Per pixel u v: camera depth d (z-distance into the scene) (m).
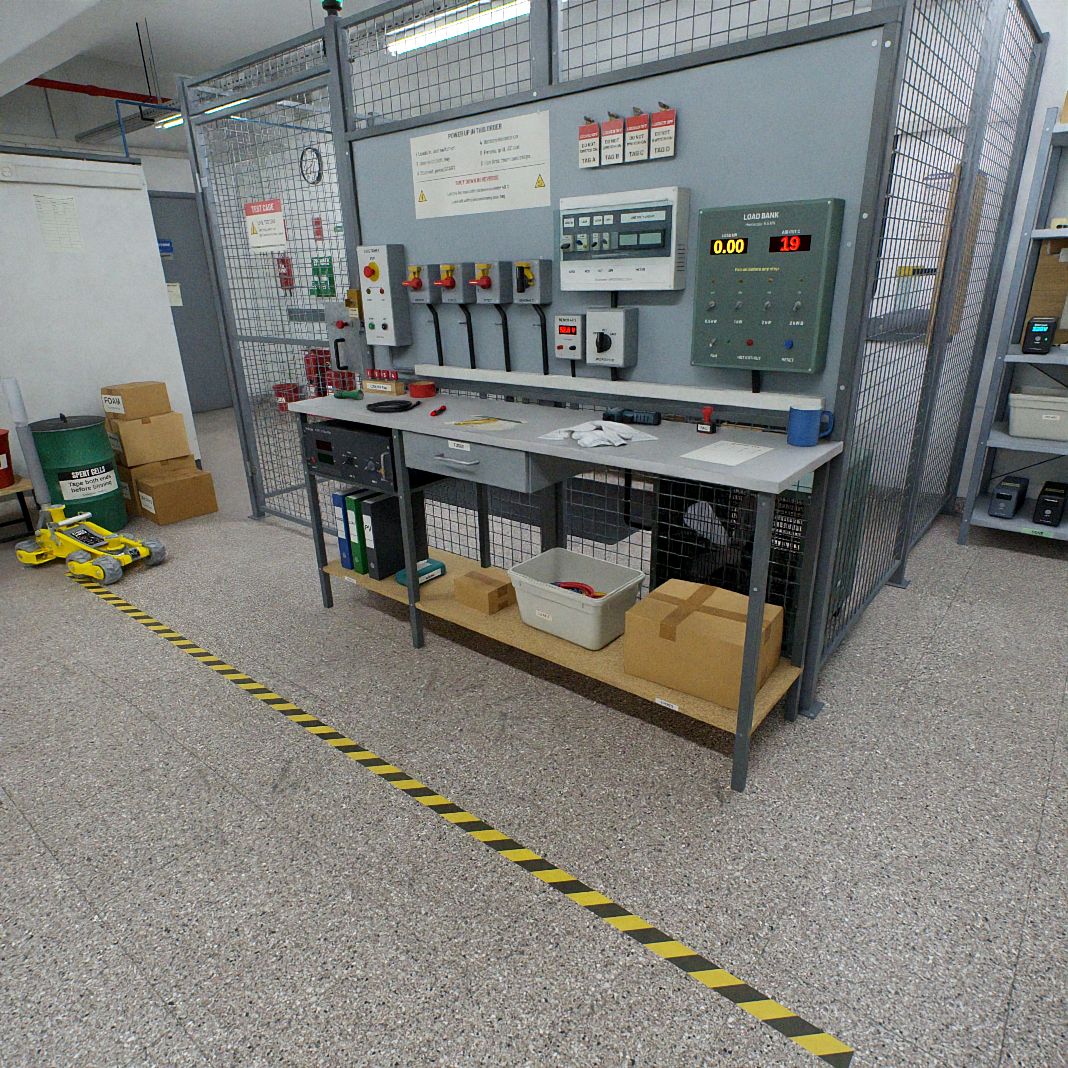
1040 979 1.335
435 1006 1.320
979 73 2.251
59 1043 1.275
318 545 2.812
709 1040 1.248
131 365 4.307
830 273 1.680
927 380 2.649
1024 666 2.354
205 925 1.500
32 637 2.750
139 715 2.234
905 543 2.897
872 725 2.079
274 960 1.418
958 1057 1.209
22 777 1.968
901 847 1.645
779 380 1.884
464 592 2.463
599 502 4.122
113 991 1.366
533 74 2.115
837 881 1.560
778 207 1.675
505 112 2.179
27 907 1.556
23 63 4.066
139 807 1.842
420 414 2.337
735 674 1.816
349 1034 1.275
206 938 1.470
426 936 1.460
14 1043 1.277
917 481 2.799
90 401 4.173
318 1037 1.272
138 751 2.063
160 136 6.478
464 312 2.480
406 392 2.744
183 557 3.501
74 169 3.851
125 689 2.379
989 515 3.336
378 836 1.723
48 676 2.472
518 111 2.148
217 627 2.785
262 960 1.419
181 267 6.859
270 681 2.400
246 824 1.774
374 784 1.900
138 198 4.148
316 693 2.323
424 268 2.497
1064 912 1.470
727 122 1.776
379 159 2.576
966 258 2.810
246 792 1.885
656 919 1.482
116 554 3.292
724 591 2.079
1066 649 2.448
